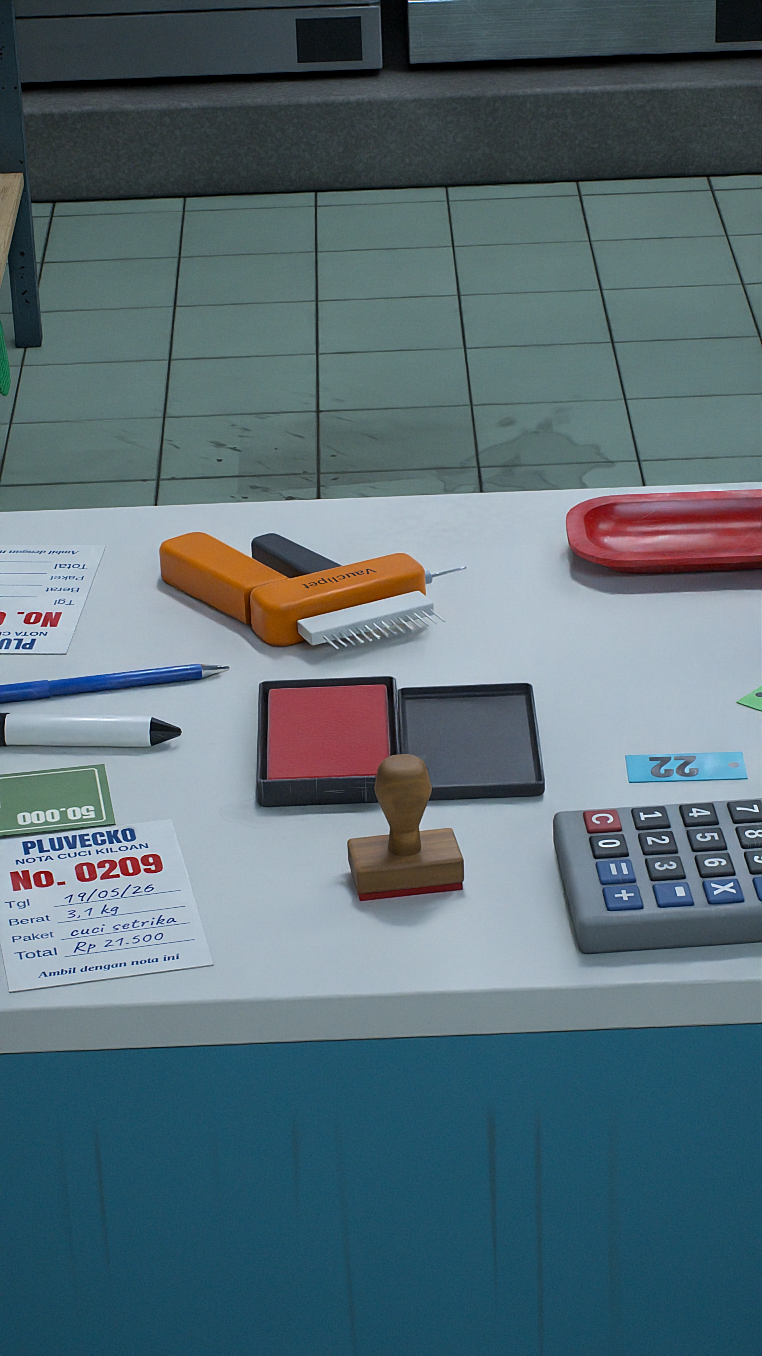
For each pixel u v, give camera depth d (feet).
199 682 5.927
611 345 14.845
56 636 6.101
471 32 16.778
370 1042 5.045
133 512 6.585
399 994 5.009
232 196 16.795
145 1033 5.029
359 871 5.217
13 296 14.944
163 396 14.498
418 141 16.684
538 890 5.256
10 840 5.444
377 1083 5.079
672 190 16.648
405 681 5.904
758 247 15.886
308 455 13.875
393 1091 5.086
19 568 6.364
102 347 15.031
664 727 5.720
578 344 14.882
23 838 5.449
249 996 5.012
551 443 13.899
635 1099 5.102
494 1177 5.163
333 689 5.787
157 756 5.689
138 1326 5.280
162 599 6.232
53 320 15.352
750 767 5.585
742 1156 5.155
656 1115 5.117
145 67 16.758
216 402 14.415
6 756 5.708
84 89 16.825
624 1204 5.192
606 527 6.390
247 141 16.665
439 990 5.010
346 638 5.962
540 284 15.548
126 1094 5.079
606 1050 5.060
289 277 15.742
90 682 5.893
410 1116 5.108
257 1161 5.140
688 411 14.150
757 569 6.259
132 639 6.088
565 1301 5.275
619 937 5.064
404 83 16.732
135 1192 5.162
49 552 6.423
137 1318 5.273
